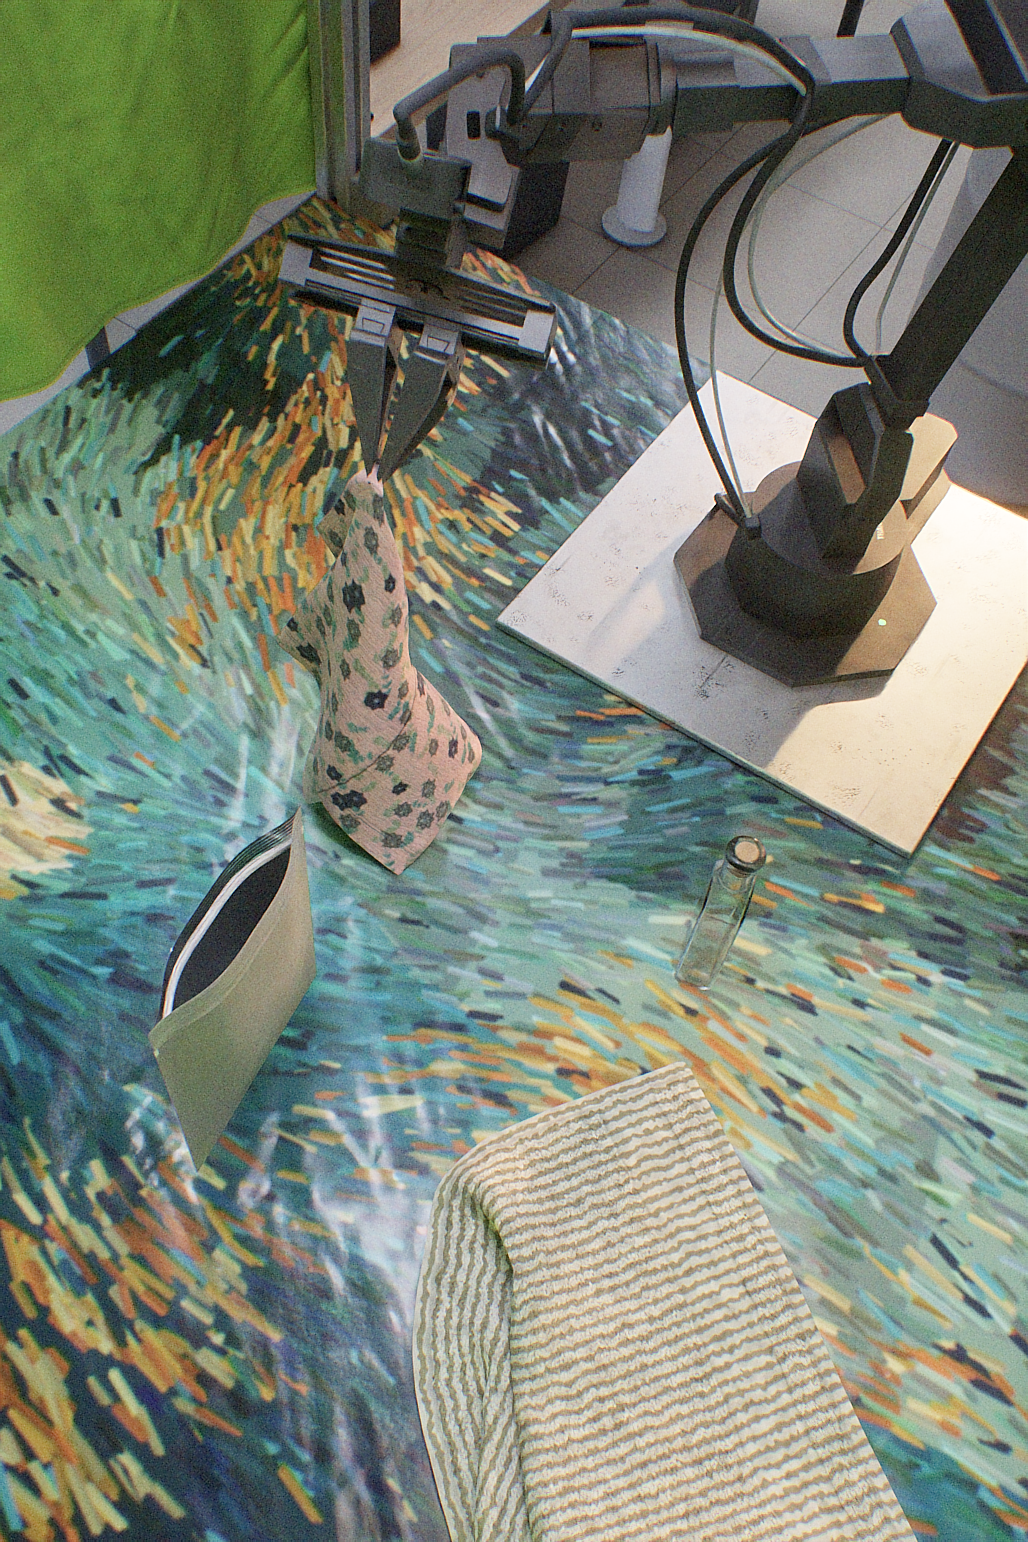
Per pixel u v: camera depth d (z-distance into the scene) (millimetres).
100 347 2405
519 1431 791
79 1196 854
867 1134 917
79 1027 910
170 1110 886
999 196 876
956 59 768
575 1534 748
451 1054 921
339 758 924
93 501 1152
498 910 982
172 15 1122
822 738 1076
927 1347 850
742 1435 811
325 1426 798
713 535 1169
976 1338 855
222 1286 833
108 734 1033
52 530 1132
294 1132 885
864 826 1036
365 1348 821
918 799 1053
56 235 1152
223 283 1309
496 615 1126
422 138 2955
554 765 1052
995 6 789
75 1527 763
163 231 1248
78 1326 815
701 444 1239
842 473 1032
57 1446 782
